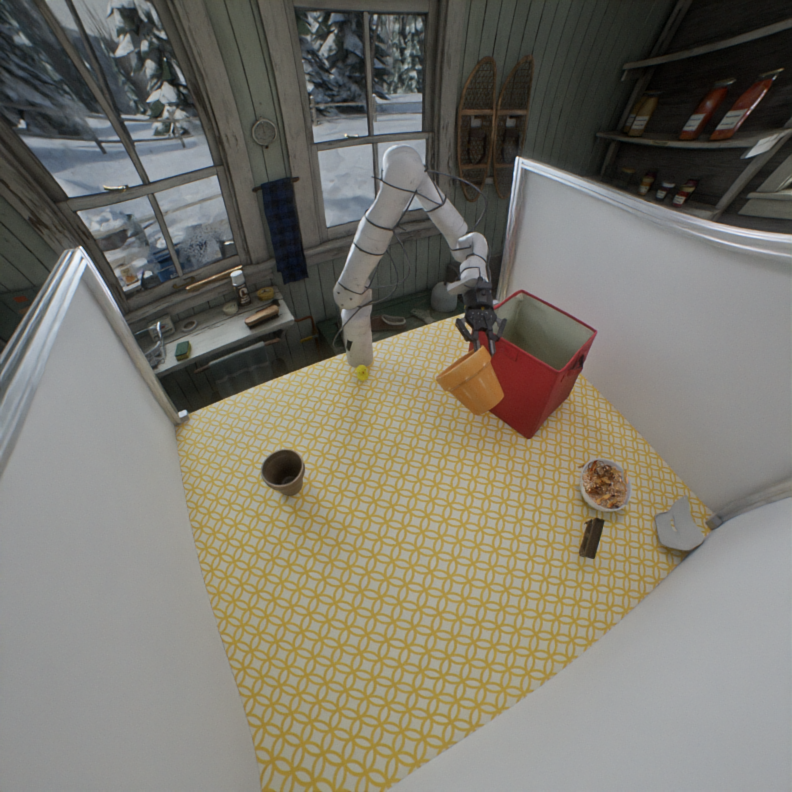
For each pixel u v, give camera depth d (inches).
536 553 33.17
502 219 86.90
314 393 47.25
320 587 32.01
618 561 31.62
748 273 24.45
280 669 27.00
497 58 56.06
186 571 28.86
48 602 12.76
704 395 31.00
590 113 72.43
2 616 11.24
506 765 15.42
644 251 31.35
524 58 55.78
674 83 69.24
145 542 23.56
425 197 29.55
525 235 46.81
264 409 45.83
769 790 8.72
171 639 20.31
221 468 40.40
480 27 51.97
